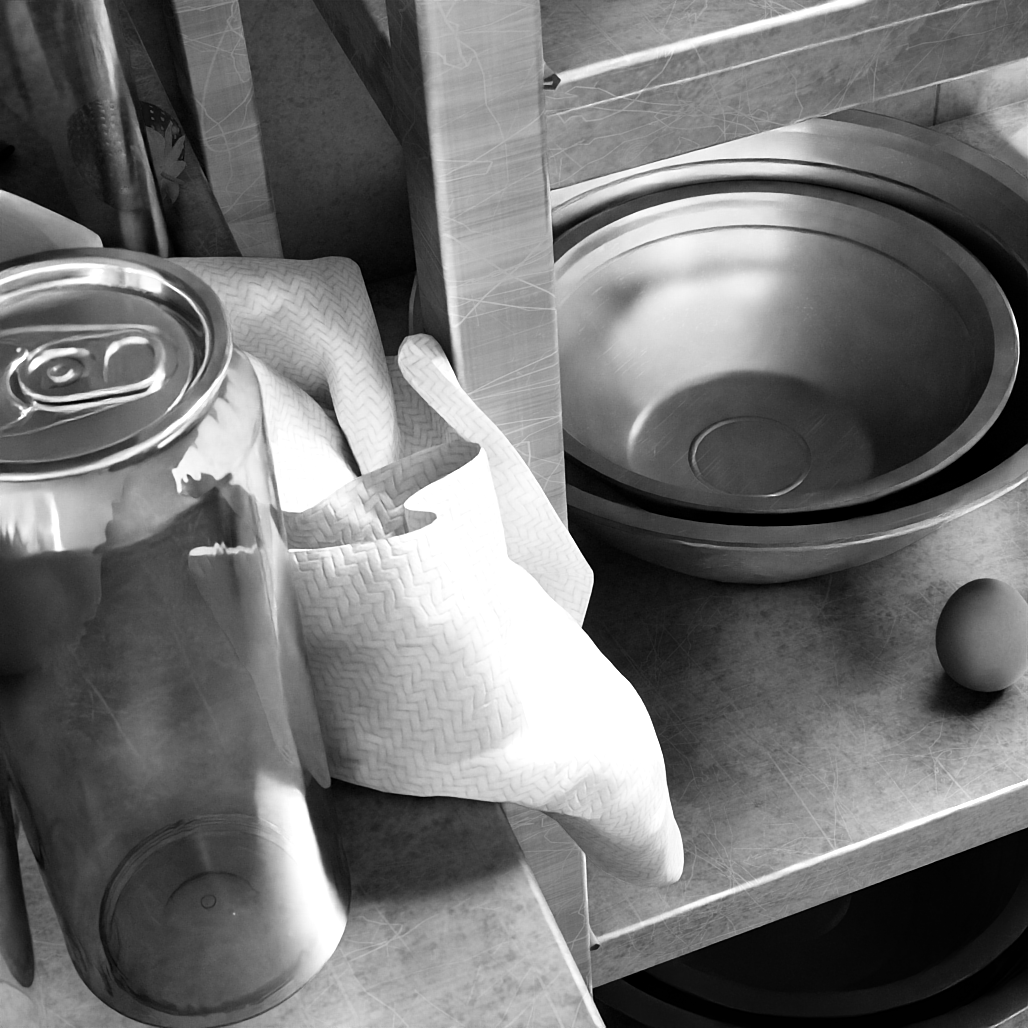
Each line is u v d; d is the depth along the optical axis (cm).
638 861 50.0
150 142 61.4
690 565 83.5
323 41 97.8
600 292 96.5
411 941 44.1
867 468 94.0
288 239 105.1
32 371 32.9
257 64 97.3
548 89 48.7
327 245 106.3
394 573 40.4
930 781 81.9
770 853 79.8
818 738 83.8
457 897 44.8
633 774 45.7
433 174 49.4
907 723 84.1
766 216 97.5
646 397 97.9
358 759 43.5
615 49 49.6
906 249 94.6
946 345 92.5
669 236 97.5
